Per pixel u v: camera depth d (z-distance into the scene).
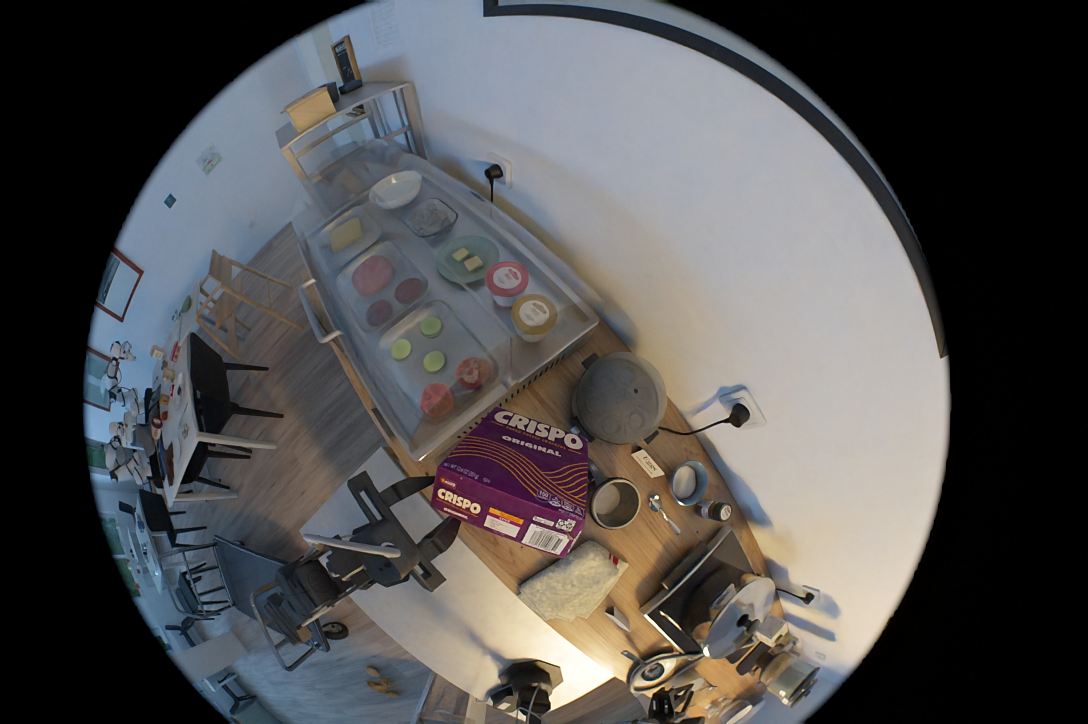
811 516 0.310
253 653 0.992
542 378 0.616
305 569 0.196
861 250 0.074
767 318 0.264
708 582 0.466
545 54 0.155
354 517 0.720
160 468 0.641
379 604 0.668
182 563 0.809
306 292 1.640
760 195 0.157
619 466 0.586
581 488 0.324
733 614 0.340
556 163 0.373
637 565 0.545
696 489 0.545
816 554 0.303
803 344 0.226
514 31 0.117
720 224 0.238
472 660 0.638
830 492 0.249
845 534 0.209
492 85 0.267
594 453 0.590
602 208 0.389
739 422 0.392
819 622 0.263
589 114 0.235
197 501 1.175
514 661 0.641
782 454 0.353
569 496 0.299
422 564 0.269
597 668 0.632
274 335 1.579
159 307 0.887
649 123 0.190
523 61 0.184
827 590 0.252
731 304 0.310
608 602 0.528
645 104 0.166
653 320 0.497
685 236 0.301
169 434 0.689
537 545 0.289
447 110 0.400
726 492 0.574
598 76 0.160
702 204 0.238
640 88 0.146
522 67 0.199
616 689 1.164
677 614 0.471
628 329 0.590
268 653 1.042
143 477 0.512
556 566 0.525
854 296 0.115
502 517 0.285
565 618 0.501
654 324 0.502
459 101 0.351
